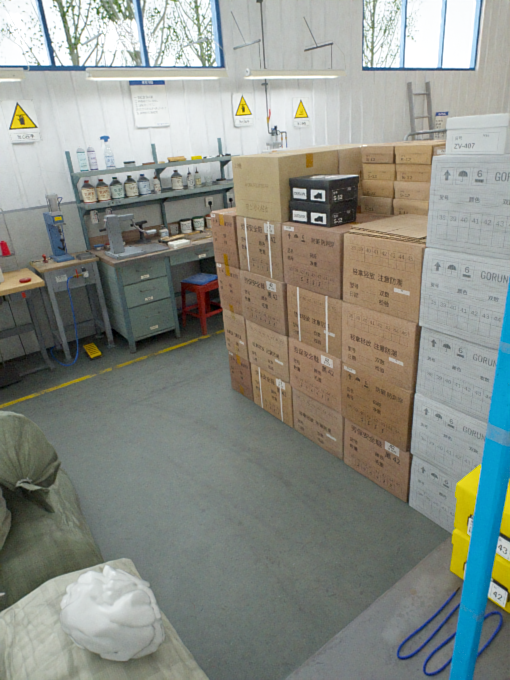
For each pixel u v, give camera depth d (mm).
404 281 1852
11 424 1803
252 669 1612
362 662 890
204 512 2294
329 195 2098
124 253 3840
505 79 7256
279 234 2392
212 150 4709
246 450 2712
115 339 4357
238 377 3248
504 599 948
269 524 2195
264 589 1888
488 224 1514
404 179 2226
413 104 6048
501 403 478
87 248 4196
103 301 4031
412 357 1925
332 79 5330
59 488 2117
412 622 953
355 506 2259
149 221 4515
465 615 612
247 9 4499
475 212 1536
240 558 2033
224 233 2798
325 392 2478
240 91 4704
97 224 4234
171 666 1222
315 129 5369
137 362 3878
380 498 2294
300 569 1961
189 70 3896
